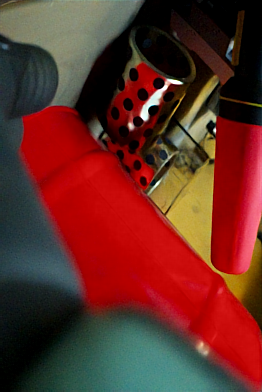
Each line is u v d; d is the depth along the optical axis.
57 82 0.071
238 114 0.240
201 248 0.855
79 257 0.192
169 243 0.241
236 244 0.275
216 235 0.279
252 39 0.228
